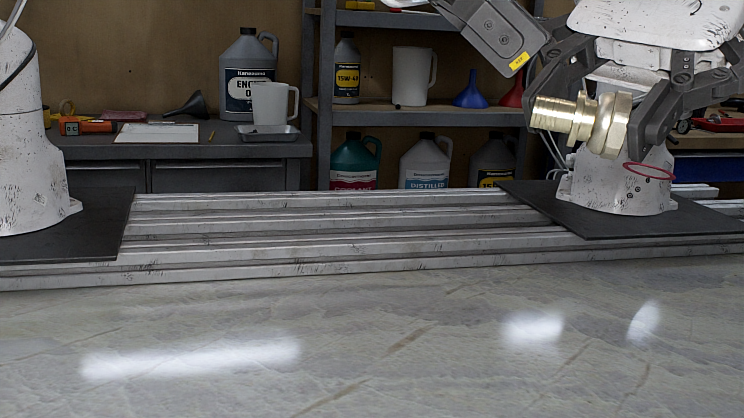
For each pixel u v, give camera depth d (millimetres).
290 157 1867
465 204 1091
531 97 403
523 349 672
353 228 940
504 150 2392
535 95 403
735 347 701
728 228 955
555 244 903
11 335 644
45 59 2076
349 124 2045
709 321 759
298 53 2284
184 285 777
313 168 2423
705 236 965
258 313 718
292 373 606
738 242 991
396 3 364
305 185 2389
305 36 2232
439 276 845
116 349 630
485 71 2494
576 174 1035
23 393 553
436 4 367
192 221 876
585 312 765
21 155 773
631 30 404
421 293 791
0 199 765
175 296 747
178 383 580
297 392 576
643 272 896
